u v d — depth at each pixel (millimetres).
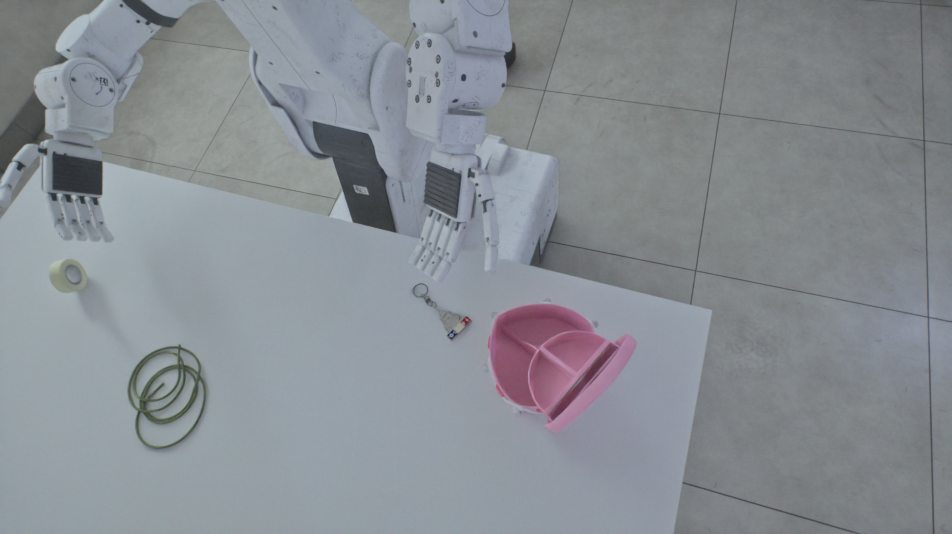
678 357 711
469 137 625
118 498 735
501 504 667
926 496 1246
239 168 1936
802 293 1478
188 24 2308
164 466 745
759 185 1630
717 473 1324
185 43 2259
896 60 1748
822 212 1567
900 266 1472
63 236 804
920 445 1290
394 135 780
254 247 875
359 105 730
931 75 1707
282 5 574
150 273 881
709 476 1324
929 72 1712
